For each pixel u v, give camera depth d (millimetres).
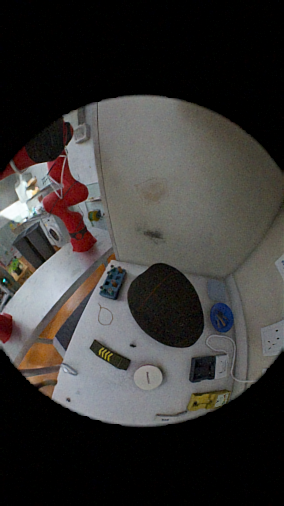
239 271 276
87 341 207
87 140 643
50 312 292
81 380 117
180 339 160
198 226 234
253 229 170
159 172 163
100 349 191
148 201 222
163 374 151
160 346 209
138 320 179
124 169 169
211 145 83
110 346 206
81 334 219
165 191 193
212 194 163
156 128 85
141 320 173
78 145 685
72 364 146
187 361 170
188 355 182
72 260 494
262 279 160
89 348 188
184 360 173
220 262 298
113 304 299
